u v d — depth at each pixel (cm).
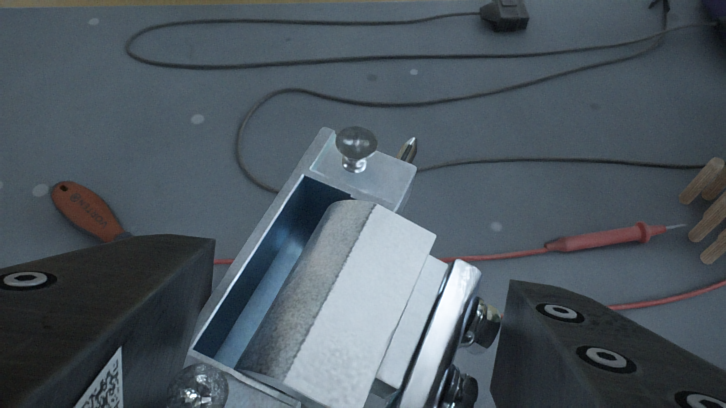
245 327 13.0
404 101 50.4
